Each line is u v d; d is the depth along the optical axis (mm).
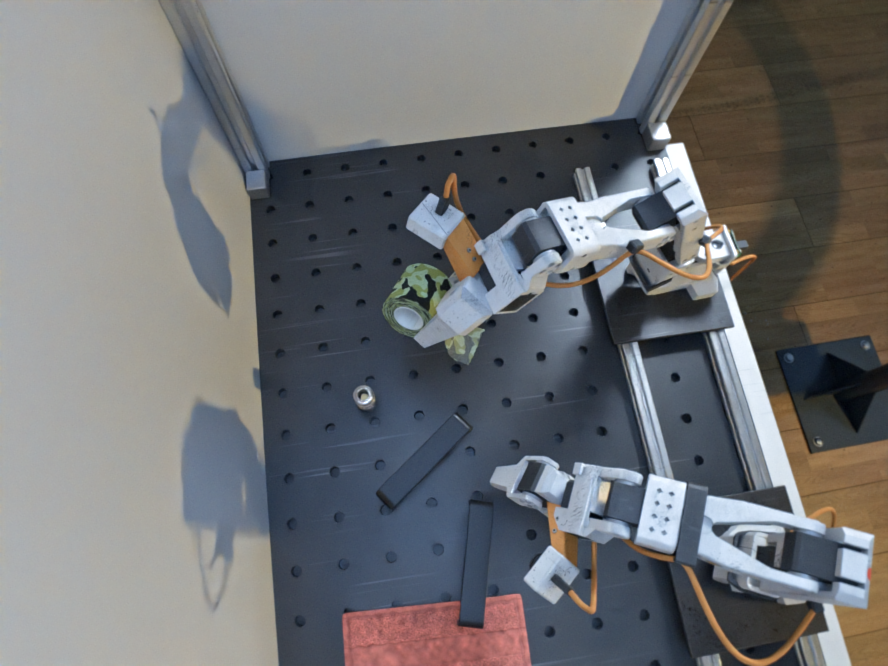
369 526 686
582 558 677
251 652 555
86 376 337
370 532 684
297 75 698
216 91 671
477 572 641
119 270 397
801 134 1943
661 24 704
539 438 720
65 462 304
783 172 1894
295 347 755
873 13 2122
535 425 725
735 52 2051
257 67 677
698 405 735
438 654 640
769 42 2068
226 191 702
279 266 791
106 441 349
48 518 283
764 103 1982
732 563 434
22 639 252
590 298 780
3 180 284
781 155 1915
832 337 1714
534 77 761
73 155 355
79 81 373
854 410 1612
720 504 450
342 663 640
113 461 354
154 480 406
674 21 702
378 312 771
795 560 423
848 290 1762
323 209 819
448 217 493
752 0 2132
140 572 366
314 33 644
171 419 450
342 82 720
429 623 650
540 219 476
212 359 567
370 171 839
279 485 700
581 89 796
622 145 857
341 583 666
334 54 676
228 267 667
